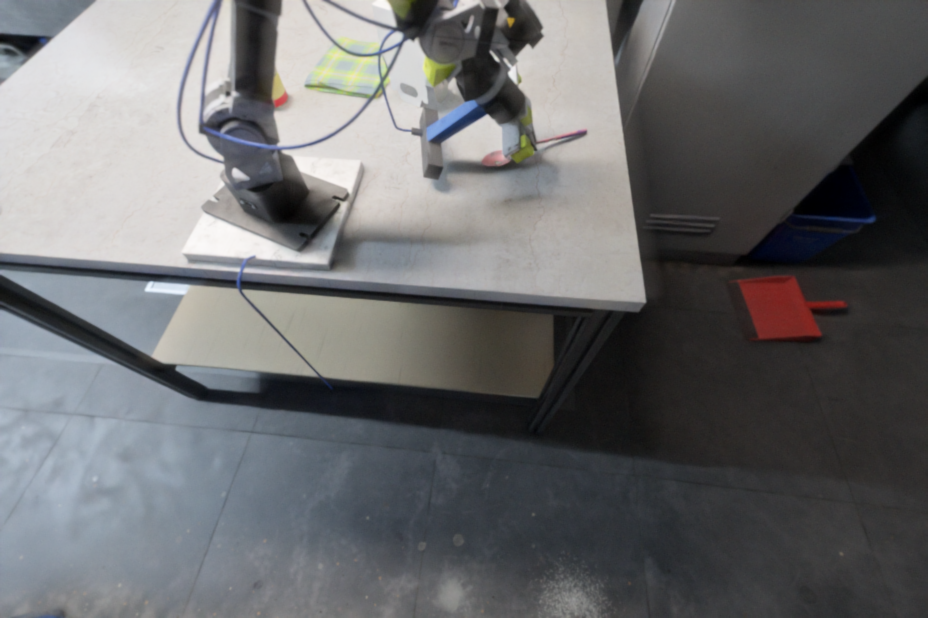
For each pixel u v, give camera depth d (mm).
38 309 841
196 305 1245
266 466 1227
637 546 1104
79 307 1524
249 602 1062
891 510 1140
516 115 577
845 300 1473
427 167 604
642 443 1237
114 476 1225
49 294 1556
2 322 1499
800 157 1111
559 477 1194
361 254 574
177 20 910
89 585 1091
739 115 1026
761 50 897
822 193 1520
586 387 1329
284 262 554
